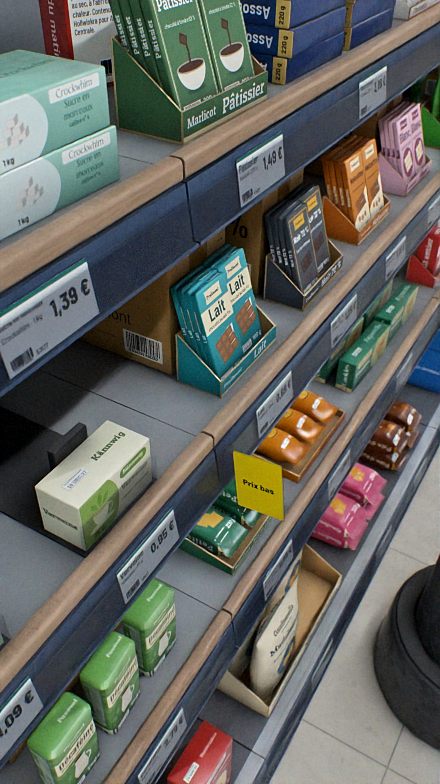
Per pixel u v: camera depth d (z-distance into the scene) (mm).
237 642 1255
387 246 1431
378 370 1757
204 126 821
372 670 1773
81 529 791
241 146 831
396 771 1585
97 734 1051
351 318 1331
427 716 1580
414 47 1259
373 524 1949
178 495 913
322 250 1300
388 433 2031
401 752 1618
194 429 988
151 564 888
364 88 1099
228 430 1005
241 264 1073
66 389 1053
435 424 2275
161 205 717
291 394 1160
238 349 1070
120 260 681
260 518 1375
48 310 608
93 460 825
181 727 1122
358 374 1674
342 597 1764
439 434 2289
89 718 938
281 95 901
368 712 1689
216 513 1312
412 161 1630
